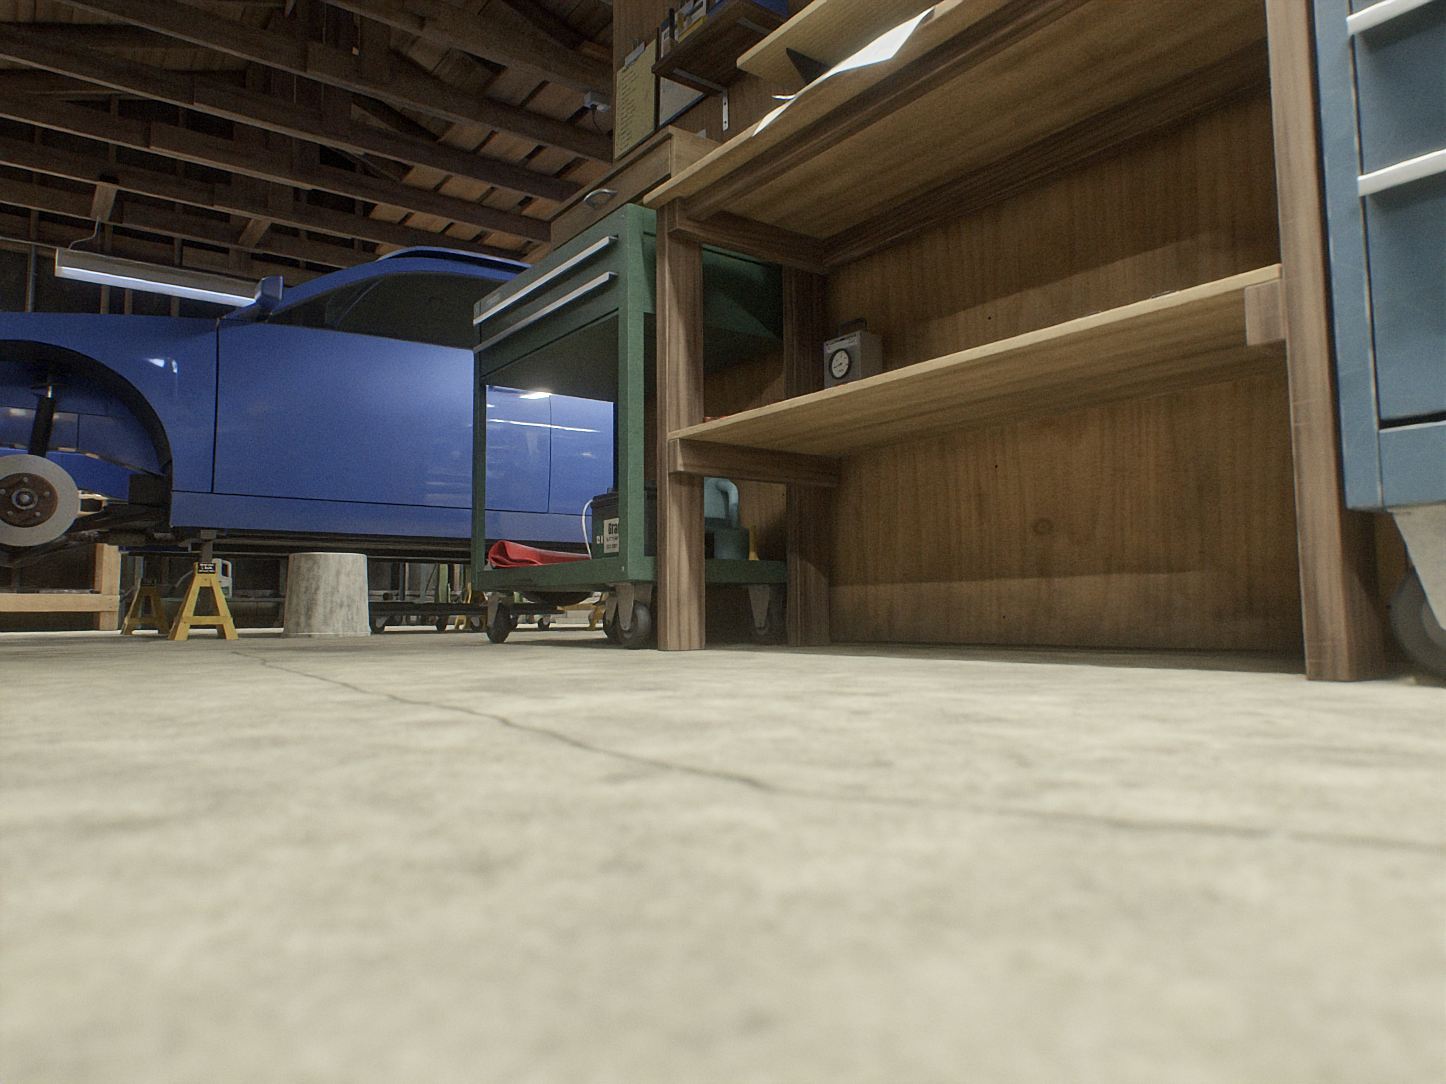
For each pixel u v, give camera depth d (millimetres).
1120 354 1276
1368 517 977
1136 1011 172
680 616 1871
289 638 3289
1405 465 848
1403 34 863
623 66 2962
